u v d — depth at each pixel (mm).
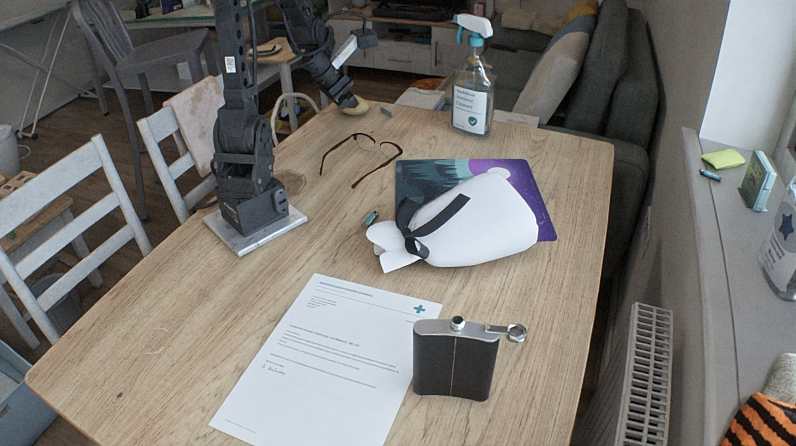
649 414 564
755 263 570
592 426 784
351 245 828
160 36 4102
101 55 1677
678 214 943
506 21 2627
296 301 724
